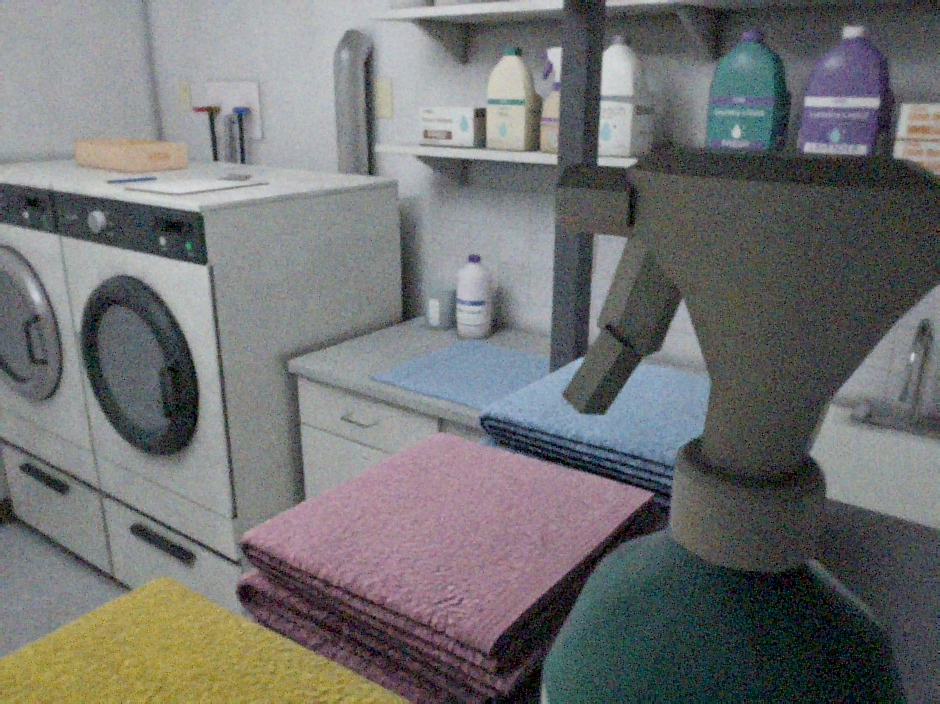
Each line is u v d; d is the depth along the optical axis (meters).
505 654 0.307
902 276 0.163
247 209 2.024
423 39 2.416
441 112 2.160
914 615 0.466
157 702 0.272
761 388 0.184
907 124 1.523
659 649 0.203
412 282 2.688
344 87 2.500
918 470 1.761
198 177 2.453
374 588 0.334
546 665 0.245
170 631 0.307
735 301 0.181
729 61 1.694
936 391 1.814
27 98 2.880
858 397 1.918
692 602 0.201
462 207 2.476
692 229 0.183
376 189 2.383
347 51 2.473
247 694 0.275
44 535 3.024
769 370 0.182
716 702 0.195
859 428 1.817
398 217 2.485
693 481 0.196
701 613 0.199
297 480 2.348
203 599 0.329
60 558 2.878
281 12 2.736
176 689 0.277
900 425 1.802
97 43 3.042
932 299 1.773
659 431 0.483
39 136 2.938
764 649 0.191
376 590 0.333
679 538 0.205
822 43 1.783
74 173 2.546
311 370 2.131
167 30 3.119
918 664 0.426
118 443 2.450
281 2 2.724
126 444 2.421
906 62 1.697
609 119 1.880
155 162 2.616
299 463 2.342
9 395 2.842
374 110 2.599
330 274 2.298
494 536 0.369
